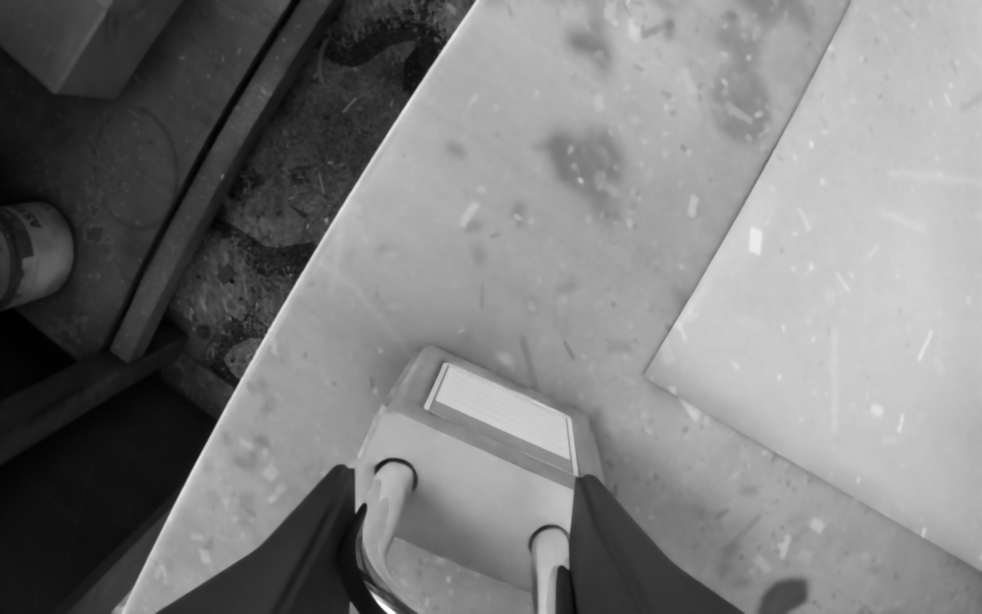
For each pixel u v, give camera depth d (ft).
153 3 2.252
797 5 0.478
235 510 0.571
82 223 2.596
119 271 2.621
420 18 2.990
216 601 0.227
